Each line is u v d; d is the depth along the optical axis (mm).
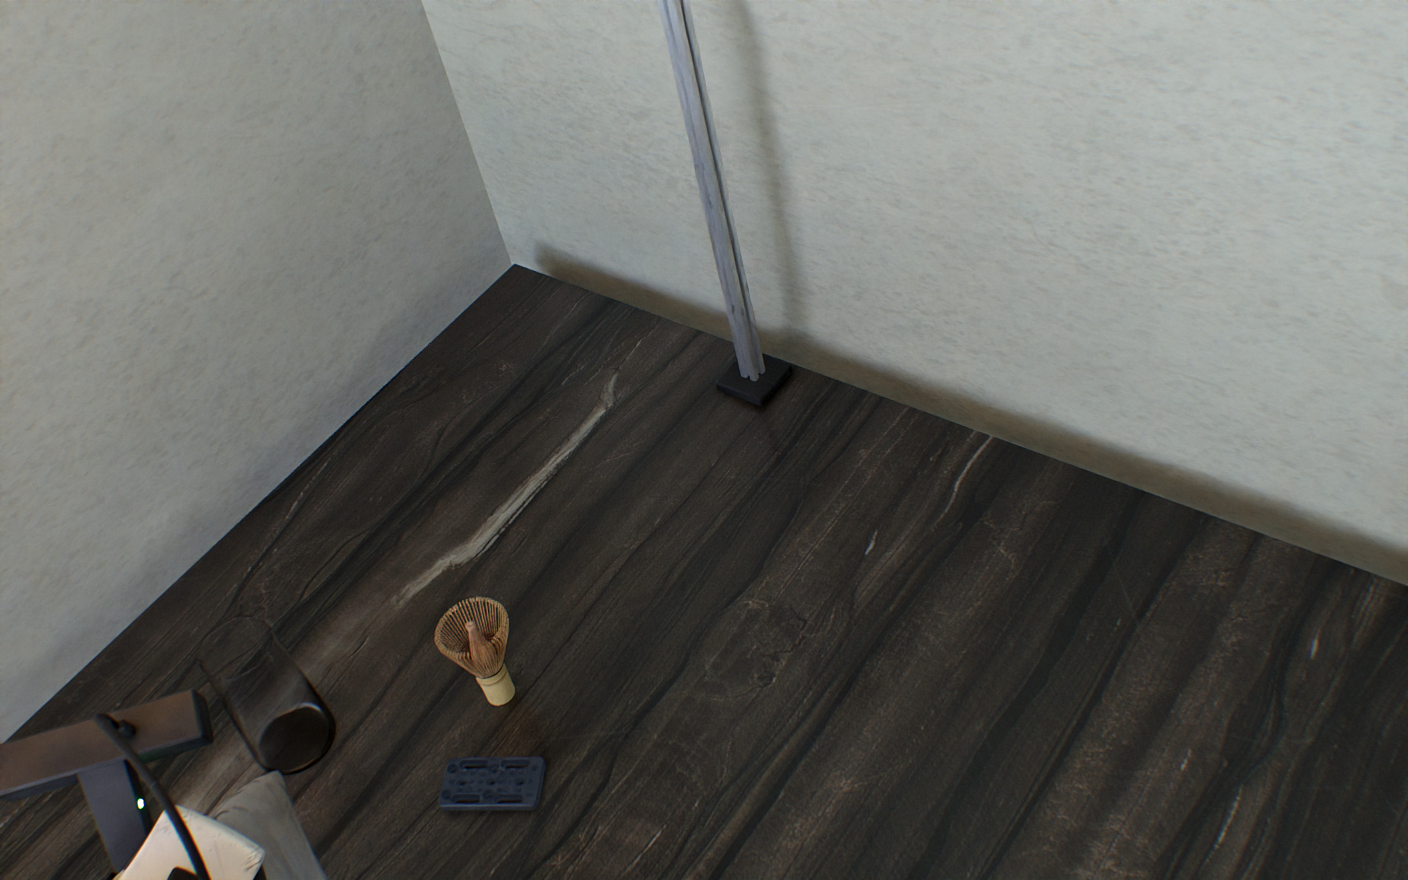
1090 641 1401
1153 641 1389
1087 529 1487
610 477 1653
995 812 1305
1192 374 1438
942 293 1571
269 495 1733
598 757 1416
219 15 1566
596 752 1420
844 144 1511
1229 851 1243
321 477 1737
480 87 1815
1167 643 1385
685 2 1381
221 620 1618
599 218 1849
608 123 1714
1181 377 1449
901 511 1546
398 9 1748
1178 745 1315
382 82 1765
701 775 1383
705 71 1561
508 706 1474
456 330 1867
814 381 1693
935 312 1597
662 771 1393
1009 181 1414
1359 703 1310
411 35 1776
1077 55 1275
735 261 1590
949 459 1580
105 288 1566
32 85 1433
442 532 1644
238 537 1697
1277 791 1270
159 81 1537
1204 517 1471
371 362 1897
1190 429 1488
